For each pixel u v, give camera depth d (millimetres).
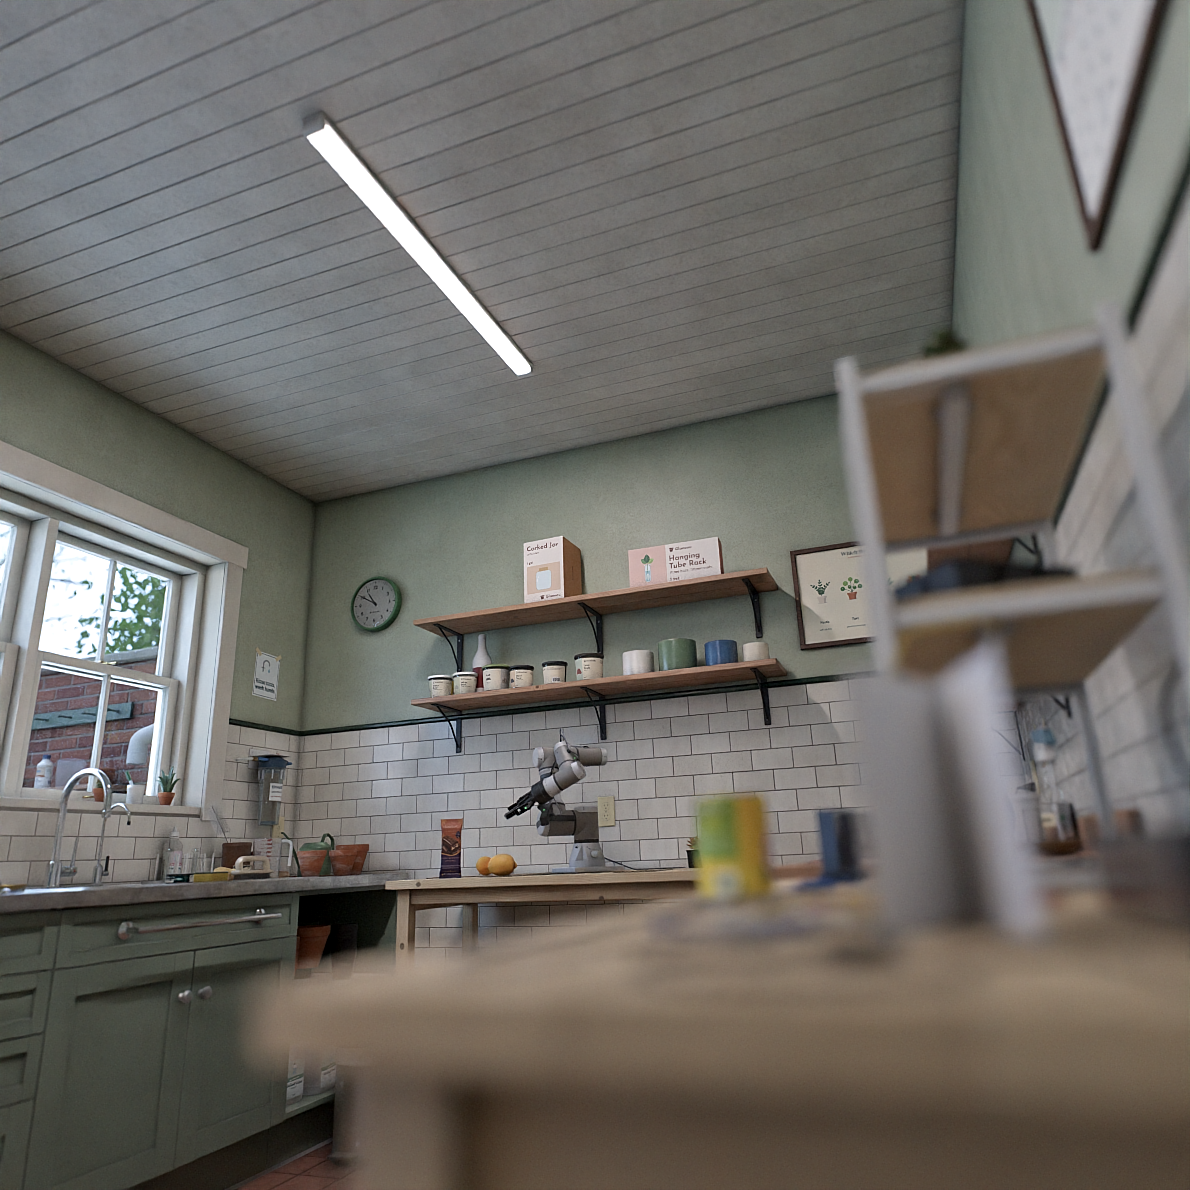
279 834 3698
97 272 2587
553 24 1875
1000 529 1401
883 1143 298
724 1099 319
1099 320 876
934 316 2967
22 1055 2014
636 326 2955
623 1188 323
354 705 3864
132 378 3141
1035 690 1319
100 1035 2204
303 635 4044
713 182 2335
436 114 2087
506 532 3825
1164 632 1099
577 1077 300
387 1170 345
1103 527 1328
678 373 3253
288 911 2900
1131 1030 249
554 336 2991
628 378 3273
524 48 1928
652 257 2617
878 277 2751
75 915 2177
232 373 3135
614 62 1970
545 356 3108
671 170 2288
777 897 889
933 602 868
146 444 3328
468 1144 348
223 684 3507
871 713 507
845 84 2051
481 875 3120
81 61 1918
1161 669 1141
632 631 3480
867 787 485
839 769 3051
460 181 2296
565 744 2928
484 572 3810
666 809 3232
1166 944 378
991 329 2155
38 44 1872
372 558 4053
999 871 476
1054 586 832
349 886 3174
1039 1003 258
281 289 2693
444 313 2843
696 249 2591
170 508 3395
